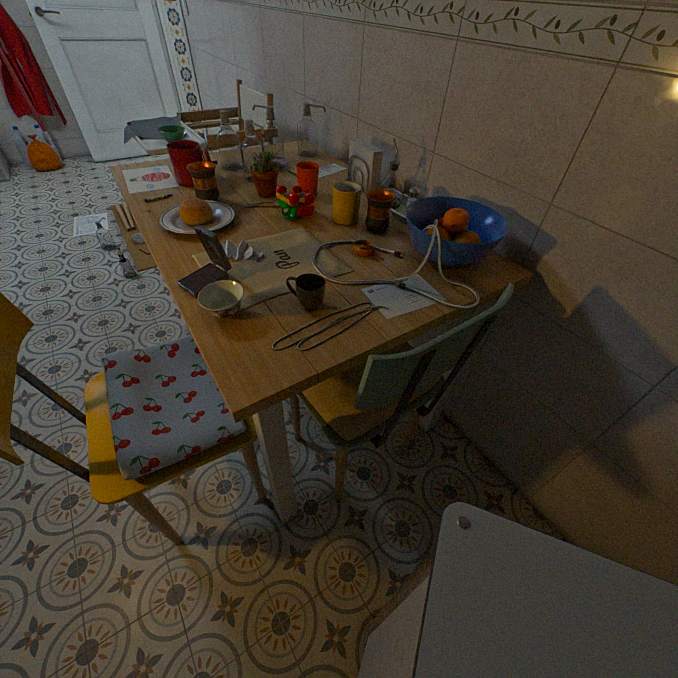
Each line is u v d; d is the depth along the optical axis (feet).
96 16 8.732
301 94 4.907
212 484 3.969
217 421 2.701
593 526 3.409
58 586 3.232
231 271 2.654
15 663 2.858
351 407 2.897
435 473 4.210
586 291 2.666
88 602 3.163
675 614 0.944
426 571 1.260
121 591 3.233
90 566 3.355
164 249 2.823
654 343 2.416
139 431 2.538
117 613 3.120
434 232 2.486
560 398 3.196
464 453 4.418
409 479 4.140
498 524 1.082
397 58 3.336
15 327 2.430
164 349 3.160
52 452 2.331
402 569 3.485
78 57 8.991
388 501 3.946
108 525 3.613
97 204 8.599
